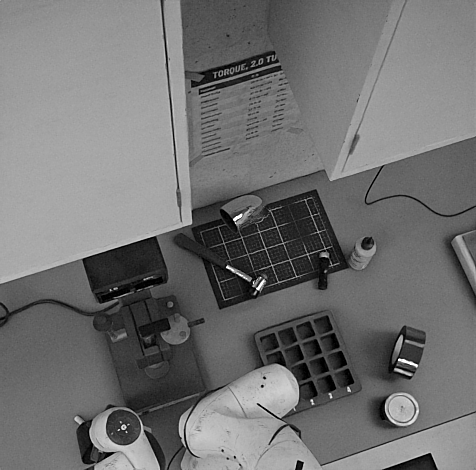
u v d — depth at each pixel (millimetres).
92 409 1692
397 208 1838
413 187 1855
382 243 1810
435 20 835
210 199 1828
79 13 640
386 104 989
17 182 867
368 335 1739
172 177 984
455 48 909
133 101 790
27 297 1776
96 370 1719
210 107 1426
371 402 1691
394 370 1628
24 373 1719
